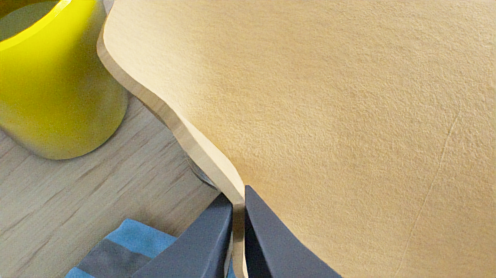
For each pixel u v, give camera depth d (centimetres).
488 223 14.1
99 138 19.4
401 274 15.6
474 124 13.2
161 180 19.9
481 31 13.0
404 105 13.4
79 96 15.7
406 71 13.3
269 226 9.7
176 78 13.9
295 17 14.2
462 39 13.1
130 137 20.7
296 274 7.8
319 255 15.4
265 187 14.6
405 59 13.3
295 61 14.0
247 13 14.5
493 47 12.9
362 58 13.6
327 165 14.2
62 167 19.8
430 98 13.3
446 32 13.2
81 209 19.0
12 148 20.0
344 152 14.0
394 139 13.7
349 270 15.6
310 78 13.8
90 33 14.3
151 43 13.8
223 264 10.2
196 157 8.8
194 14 14.6
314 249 15.4
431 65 13.2
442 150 13.6
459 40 13.1
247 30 14.4
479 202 13.9
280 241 9.0
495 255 14.5
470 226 14.3
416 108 13.4
